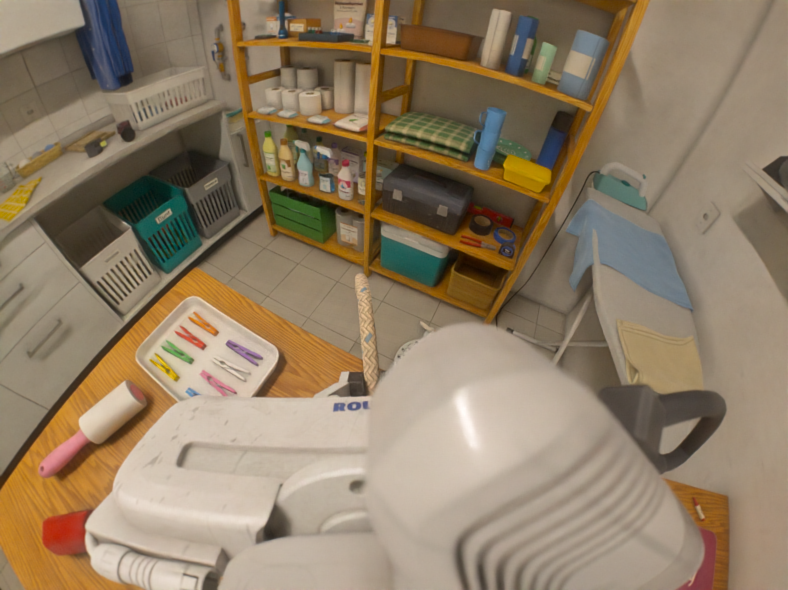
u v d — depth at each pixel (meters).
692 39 0.599
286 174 1.474
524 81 0.744
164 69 1.221
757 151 0.498
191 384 0.383
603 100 0.677
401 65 1.144
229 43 1.305
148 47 1.055
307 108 1.210
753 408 0.368
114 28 0.636
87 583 0.164
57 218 0.988
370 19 0.929
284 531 0.070
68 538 0.166
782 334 0.353
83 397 0.322
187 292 0.493
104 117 1.029
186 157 1.621
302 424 0.107
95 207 1.154
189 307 0.464
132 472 0.066
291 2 1.047
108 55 0.702
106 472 0.268
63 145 0.881
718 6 0.476
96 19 0.571
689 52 0.634
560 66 0.901
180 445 0.085
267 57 1.314
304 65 1.292
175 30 1.136
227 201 1.648
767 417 0.327
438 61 0.799
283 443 0.095
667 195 0.980
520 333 1.606
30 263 0.651
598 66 0.651
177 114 1.128
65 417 0.291
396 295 1.701
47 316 0.763
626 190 1.003
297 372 0.434
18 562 0.130
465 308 1.589
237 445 0.091
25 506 0.184
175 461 0.076
